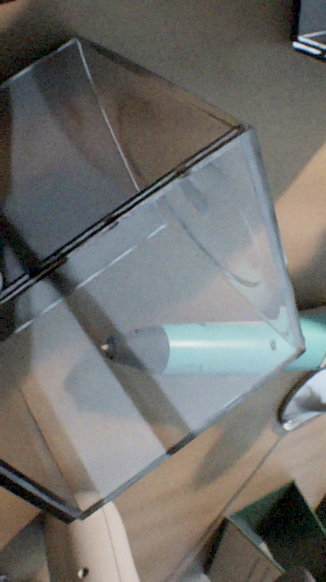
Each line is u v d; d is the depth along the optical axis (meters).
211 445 0.318
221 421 0.307
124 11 0.144
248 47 0.172
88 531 0.239
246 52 0.172
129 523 0.324
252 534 0.459
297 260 0.254
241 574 0.411
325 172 0.228
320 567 0.402
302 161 0.217
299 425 0.353
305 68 0.189
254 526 0.448
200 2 0.154
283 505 0.449
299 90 0.194
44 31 0.137
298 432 0.377
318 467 0.448
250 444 0.346
